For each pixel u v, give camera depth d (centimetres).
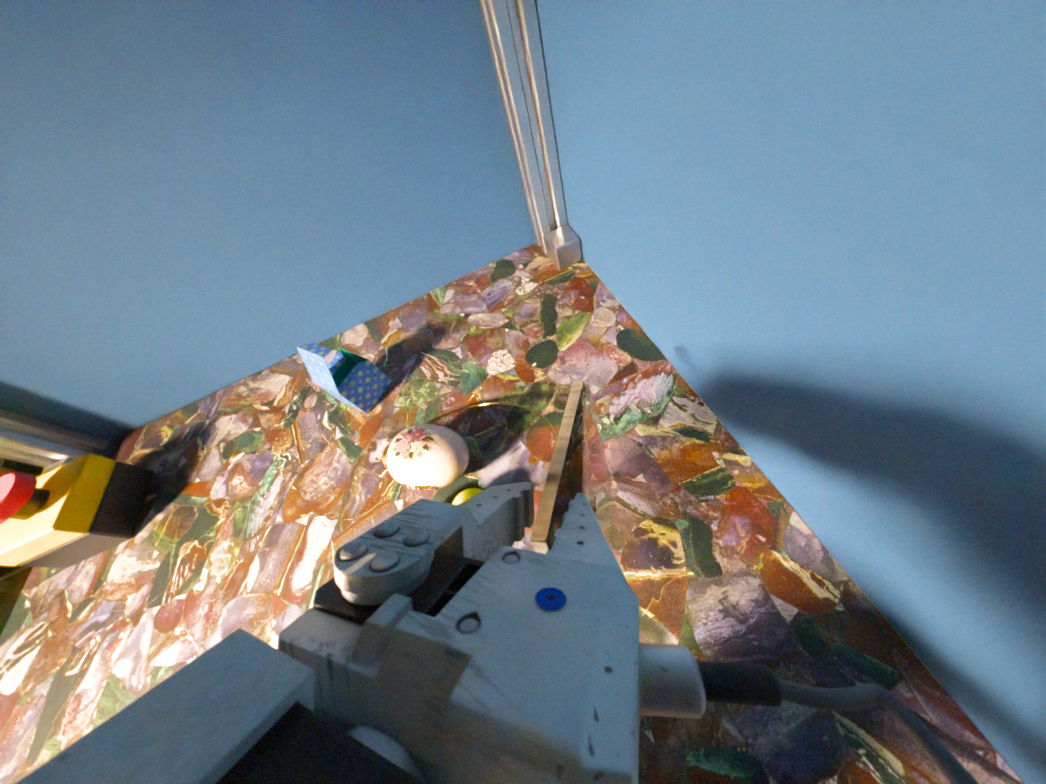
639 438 23.5
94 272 26.7
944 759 5.2
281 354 38.0
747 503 19.8
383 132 26.2
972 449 9.7
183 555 28.1
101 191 23.5
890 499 12.9
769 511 19.4
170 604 26.0
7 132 20.3
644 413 24.3
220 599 25.2
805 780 14.2
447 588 7.6
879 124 8.5
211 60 20.8
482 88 26.2
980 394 9.0
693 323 20.5
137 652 24.7
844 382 12.6
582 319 30.4
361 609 7.1
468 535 10.0
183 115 22.1
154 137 22.4
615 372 26.7
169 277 28.7
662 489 21.4
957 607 12.2
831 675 15.5
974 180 7.4
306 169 26.3
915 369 10.2
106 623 26.6
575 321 30.5
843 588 16.9
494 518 11.8
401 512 9.7
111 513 29.7
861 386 12.0
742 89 11.4
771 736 15.0
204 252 28.2
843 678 15.4
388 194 29.5
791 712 15.2
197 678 5.2
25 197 22.5
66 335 29.4
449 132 27.6
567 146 26.5
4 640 28.2
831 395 13.4
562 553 9.2
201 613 25.0
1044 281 7.1
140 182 23.8
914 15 7.2
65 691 24.5
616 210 23.5
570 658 5.3
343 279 33.9
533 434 25.7
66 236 24.6
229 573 26.1
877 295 10.3
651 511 20.9
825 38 8.8
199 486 31.7
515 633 5.8
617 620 6.3
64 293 27.1
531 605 6.5
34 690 25.2
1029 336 7.7
